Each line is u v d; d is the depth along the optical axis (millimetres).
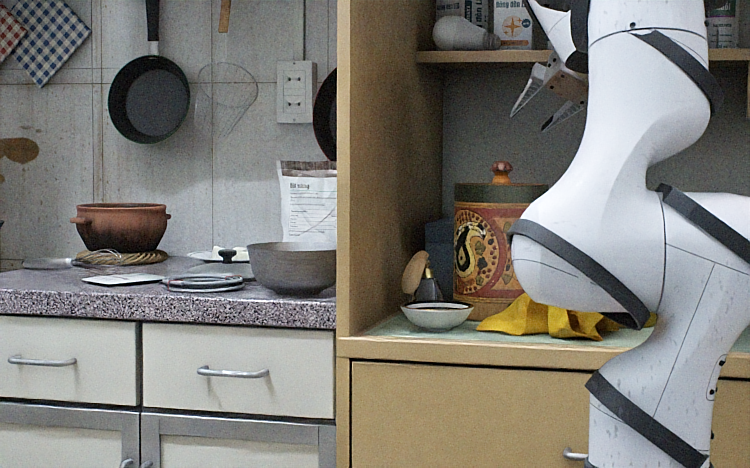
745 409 1673
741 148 2200
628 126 1185
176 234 2801
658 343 1200
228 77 2742
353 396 1809
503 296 1928
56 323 2208
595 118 1216
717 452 1686
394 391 1793
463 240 1954
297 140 2714
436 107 2279
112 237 2582
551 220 1176
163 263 2645
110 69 2811
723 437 1683
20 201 2892
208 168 2770
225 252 2383
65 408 2217
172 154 2789
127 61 2799
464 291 1956
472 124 2317
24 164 2882
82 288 2234
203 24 2748
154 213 2615
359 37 1811
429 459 1788
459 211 1961
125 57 2800
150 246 2631
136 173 2814
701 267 1159
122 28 2796
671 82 1189
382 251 1958
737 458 1680
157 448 2178
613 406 1180
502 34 2181
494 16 2181
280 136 2723
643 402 1172
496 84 2300
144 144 2804
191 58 2761
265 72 2720
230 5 2672
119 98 2778
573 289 1175
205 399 2148
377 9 1896
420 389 1783
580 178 1190
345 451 1816
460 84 2317
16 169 2889
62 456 2232
